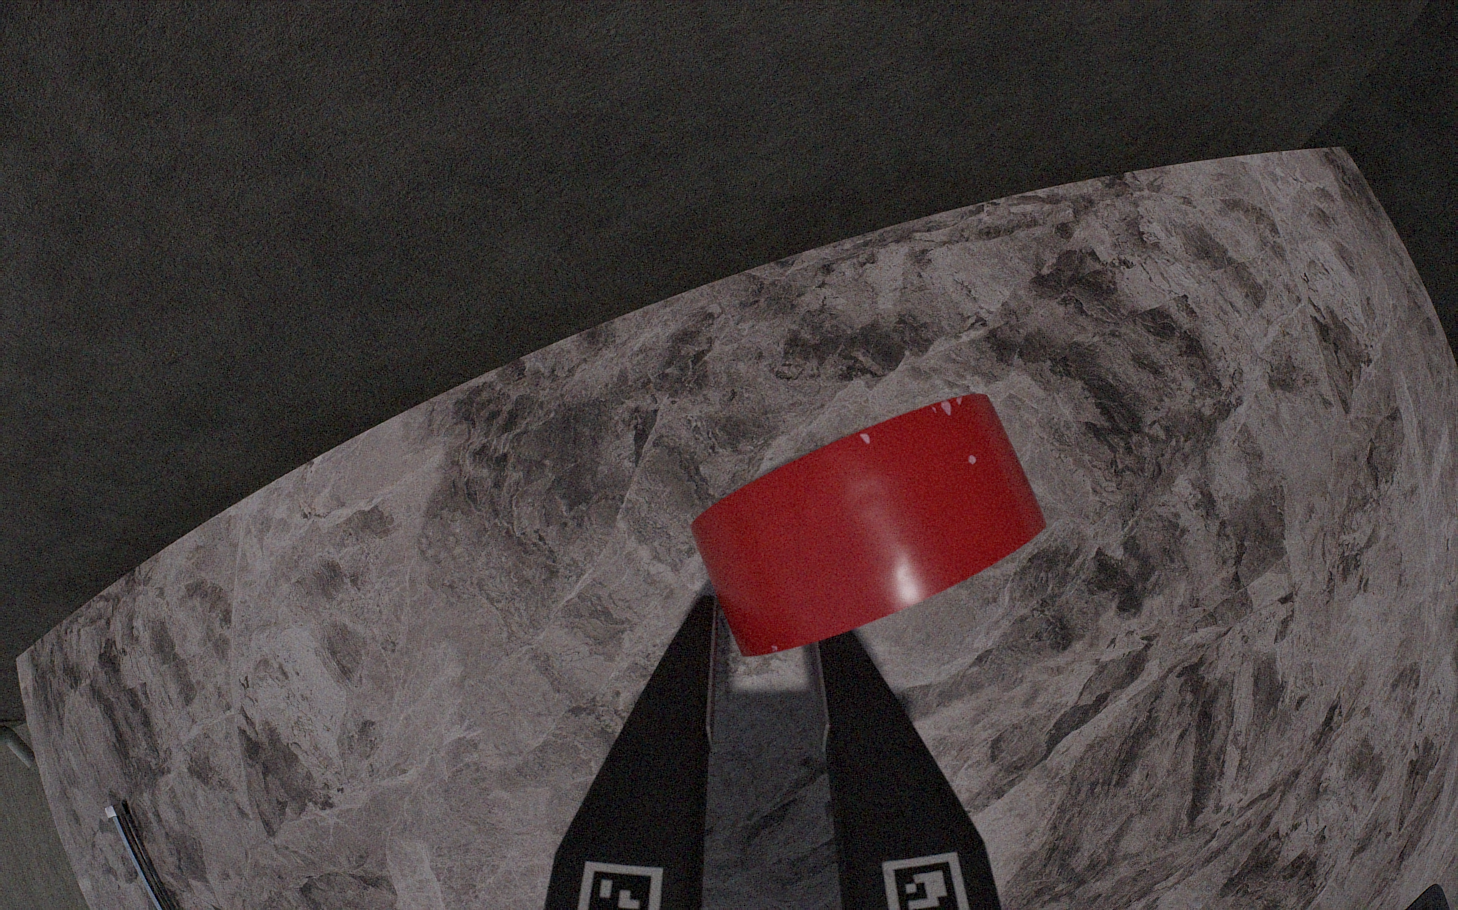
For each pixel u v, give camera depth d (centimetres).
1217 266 28.2
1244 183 29.9
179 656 25.9
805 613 14.9
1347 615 22.0
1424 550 21.8
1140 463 25.7
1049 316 27.9
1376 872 15.1
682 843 11.0
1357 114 39.3
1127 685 23.1
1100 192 29.7
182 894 20.7
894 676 24.3
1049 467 26.0
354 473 28.1
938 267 28.8
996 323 27.9
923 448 14.7
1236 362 26.6
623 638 25.4
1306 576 23.1
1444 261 33.4
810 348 28.1
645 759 13.3
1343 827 17.7
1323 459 24.7
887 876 10.0
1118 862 20.6
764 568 15.7
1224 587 23.7
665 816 11.7
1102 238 28.9
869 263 29.0
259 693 25.2
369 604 26.3
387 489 27.7
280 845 22.7
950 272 28.7
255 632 26.2
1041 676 23.7
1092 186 29.8
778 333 28.4
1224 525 24.5
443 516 27.2
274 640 26.0
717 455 27.1
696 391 27.9
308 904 21.6
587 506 26.9
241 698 25.2
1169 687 22.8
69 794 22.1
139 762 23.8
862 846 10.8
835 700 15.1
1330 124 46.2
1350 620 21.9
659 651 25.2
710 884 22.3
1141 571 24.4
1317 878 17.0
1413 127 29.0
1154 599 24.0
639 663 25.1
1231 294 27.7
